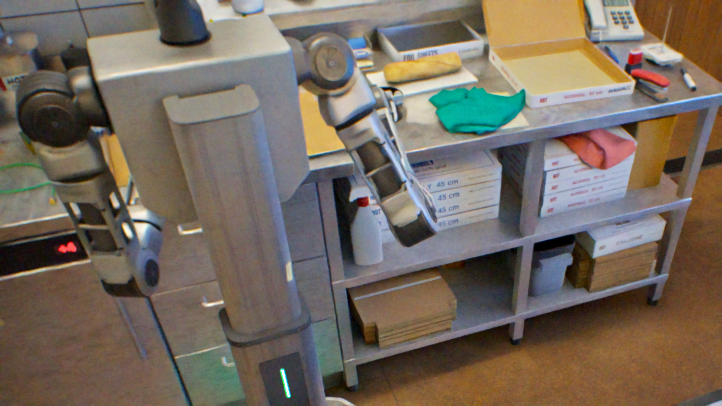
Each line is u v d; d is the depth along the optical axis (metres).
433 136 1.878
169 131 1.100
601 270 2.531
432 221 1.403
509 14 2.191
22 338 1.730
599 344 2.637
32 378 1.820
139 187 1.138
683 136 3.746
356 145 1.301
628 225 2.498
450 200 2.191
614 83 2.130
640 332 2.690
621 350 2.619
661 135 2.335
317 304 2.065
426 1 2.139
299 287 1.996
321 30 2.178
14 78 1.782
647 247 2.545
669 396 2.471
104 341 1.830
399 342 2.367
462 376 2.499
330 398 2.067
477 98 1.989
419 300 2.387
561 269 2.506
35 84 1.067
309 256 1.936
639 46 2.333
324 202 1.866
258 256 1.204
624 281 2.631
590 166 2.257
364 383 2.459
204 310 1.919
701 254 3.042
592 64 2.216
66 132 1.095
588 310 2.765
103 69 1.024
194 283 1.848
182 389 2.055
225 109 1.029
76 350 1.815
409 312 2.344
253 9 1.971
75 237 1.613
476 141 1.883
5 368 1.769
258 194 1.125
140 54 1.063
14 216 1.567
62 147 1.112
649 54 2.233
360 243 2.059
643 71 2.085
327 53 1.209
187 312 1.902
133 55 1.059
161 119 1.082
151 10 1.967
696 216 3.238
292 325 1.331
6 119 1.855
